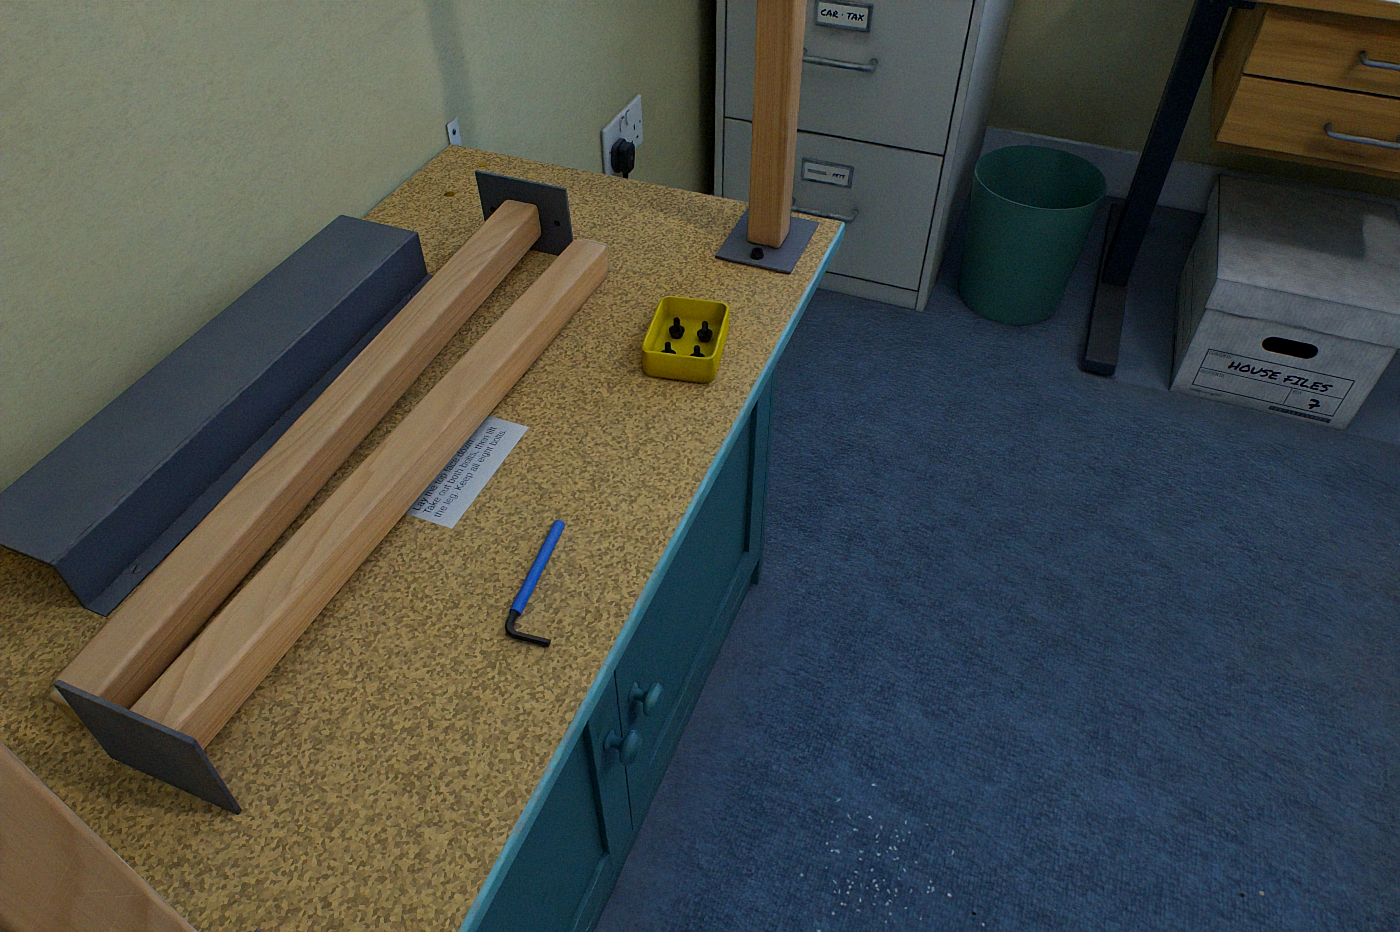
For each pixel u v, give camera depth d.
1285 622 1.460
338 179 0.997
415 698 0.623
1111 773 1.290
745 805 1.262
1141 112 2.199
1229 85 1.482
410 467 0.706
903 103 1.733
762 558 1.490
